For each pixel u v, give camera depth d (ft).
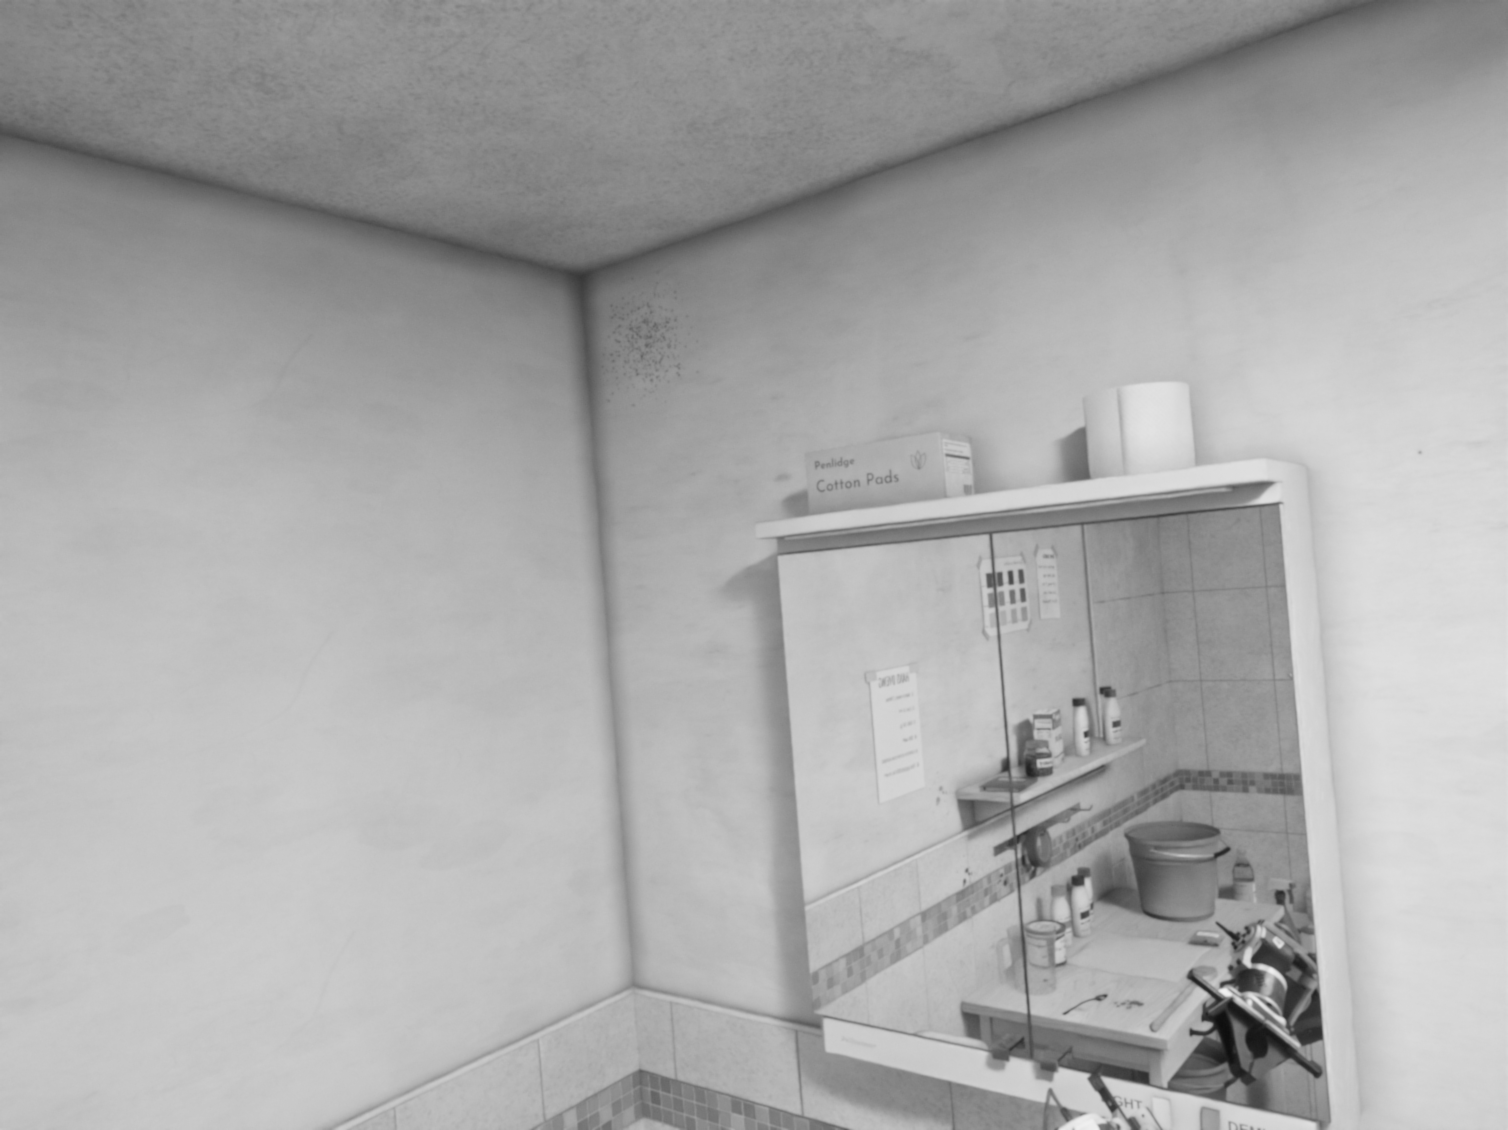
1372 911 3.838
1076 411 4.426
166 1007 4.171
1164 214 4.188
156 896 4.171
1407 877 3.768
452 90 3.869
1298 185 3.900
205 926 4.305
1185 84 4.124
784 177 4.919
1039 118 4.478
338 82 3.750
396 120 4.067
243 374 4.581
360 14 3.341
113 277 4.203
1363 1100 3.876
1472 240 3.590
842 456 4.583
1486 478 3.590
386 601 5.039
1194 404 4.145
